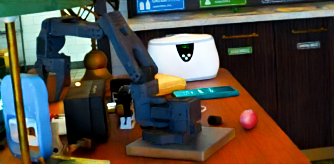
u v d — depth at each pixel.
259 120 1.316
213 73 1.804
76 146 1.136
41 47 1.279
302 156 1.059
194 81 1.786
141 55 1.201
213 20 3.469
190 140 1.147
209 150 1.099
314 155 3.757
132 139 1.250
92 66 1.736
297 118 3.633
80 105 1.226
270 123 1.285
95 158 1.144
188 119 1.133
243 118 1.245
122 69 4.100
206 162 1.074
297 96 3.609
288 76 3.583
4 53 7.324
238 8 3.965
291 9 3.737
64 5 0.859
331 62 3.583
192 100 1.144
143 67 1.179
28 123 1.132
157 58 1.774
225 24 3.511
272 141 1.161
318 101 3.620
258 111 1.391
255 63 3.560
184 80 1.678
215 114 1.396
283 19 3.524
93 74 1.739
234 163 1.056
